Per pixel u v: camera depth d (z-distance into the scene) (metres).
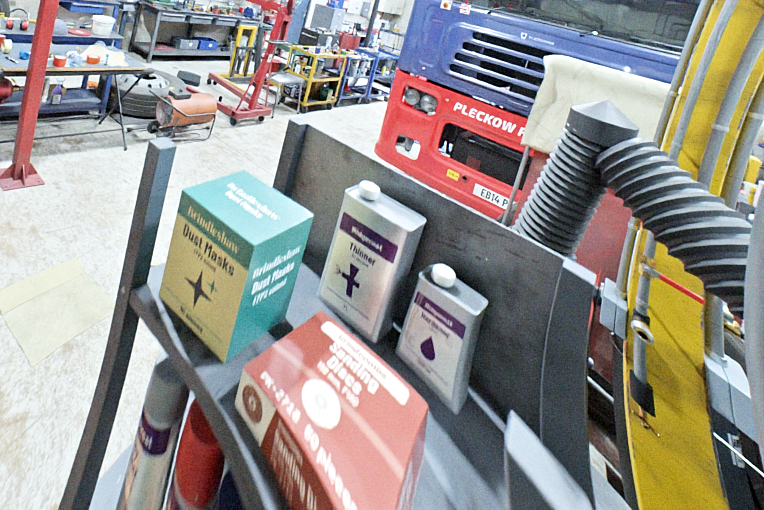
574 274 0.537
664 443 1.448
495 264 0.613
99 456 0.661
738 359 2.298
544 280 0.573
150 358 2.110
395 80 4.366
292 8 9.858
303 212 0.631
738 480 1.933
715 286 0.952
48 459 1.757
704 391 1.398
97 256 2.703
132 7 7.119
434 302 0.593
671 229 0.985
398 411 0.496
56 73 3.502
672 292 1.406
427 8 4.226
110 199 3.336
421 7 4.268
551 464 0.321
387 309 0.633
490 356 0.607
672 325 1.411
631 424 1.476
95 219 3.056
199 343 0.565
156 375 0.634
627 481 2.086
